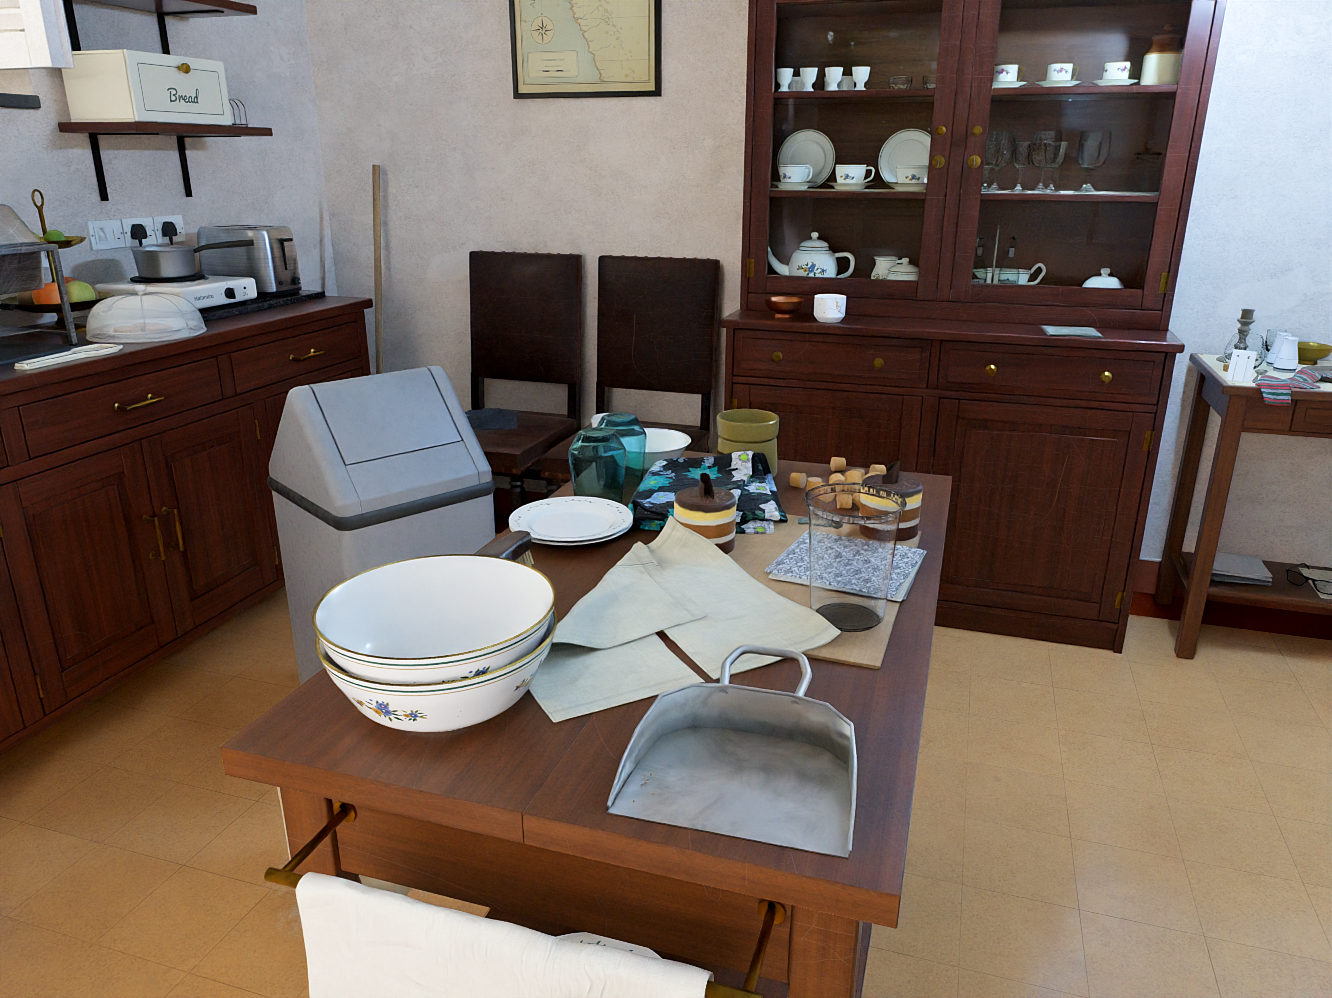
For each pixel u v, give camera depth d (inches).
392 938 31.27
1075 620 103.15
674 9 112.93
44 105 93.65
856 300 105.61
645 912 33.09
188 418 89.10
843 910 28.65
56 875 70.68
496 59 121.36
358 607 38.27
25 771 82.64
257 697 94.08
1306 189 99.58
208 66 100.96
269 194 124.27
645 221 122.14
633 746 33.25
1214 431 109.62
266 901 68.27
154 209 107.33
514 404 136.46
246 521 98.36
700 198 119.07
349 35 126.35
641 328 120.89
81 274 99.45
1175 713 91.83
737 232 119.01
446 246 131.82
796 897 29.03
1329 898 68.84
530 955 29.39
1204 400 105.94
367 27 125.24
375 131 129.59
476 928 30.16
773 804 31.74
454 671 32.79
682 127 116.99
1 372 73.18
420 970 31.11
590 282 127.05
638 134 118.90
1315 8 94.61
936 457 102.13
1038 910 67.66
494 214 128.15
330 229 136.54
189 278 98.31
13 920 66.50
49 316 96.50
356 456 73.87
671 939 33.12
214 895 68.81
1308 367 97.20
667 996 28.40
